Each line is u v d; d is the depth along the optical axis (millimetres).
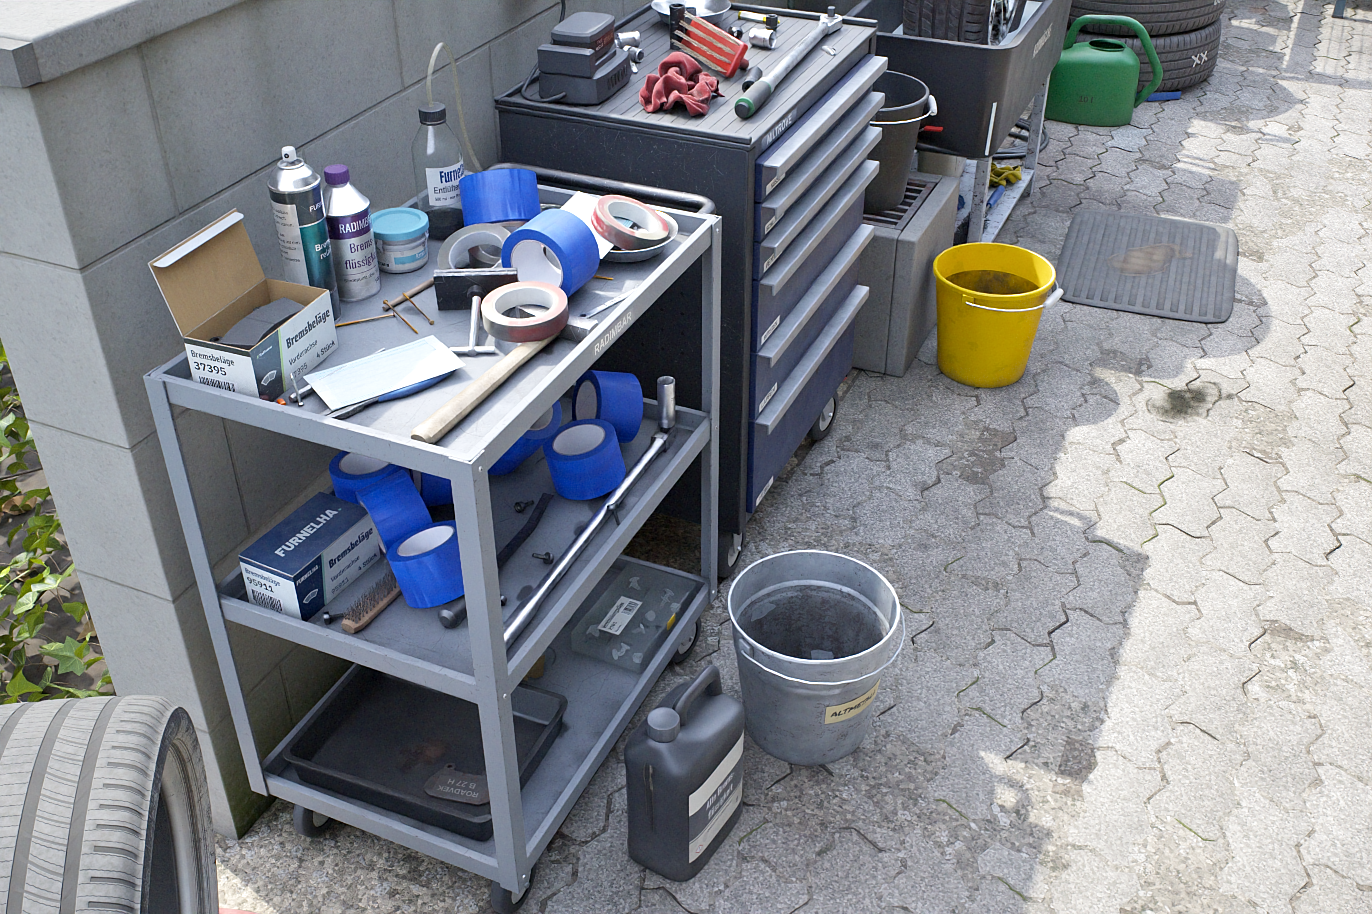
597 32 2204
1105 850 2108
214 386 1645
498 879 1902
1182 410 3140
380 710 2177
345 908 2032
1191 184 4209
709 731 1991
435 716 2166
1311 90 4893
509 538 1989
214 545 1921
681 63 2252
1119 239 3876
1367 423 3096
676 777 1936
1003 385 3233
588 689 2219
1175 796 2196
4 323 1698
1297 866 2080
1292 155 4398
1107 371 3292
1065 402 3177
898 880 2064
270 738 2155
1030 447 3025
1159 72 4531
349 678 2158
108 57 1553
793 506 2849
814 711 2161
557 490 2073
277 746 2078
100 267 1613
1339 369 3292
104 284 1625
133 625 1939
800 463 2982
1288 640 2500
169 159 1675
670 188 2190
